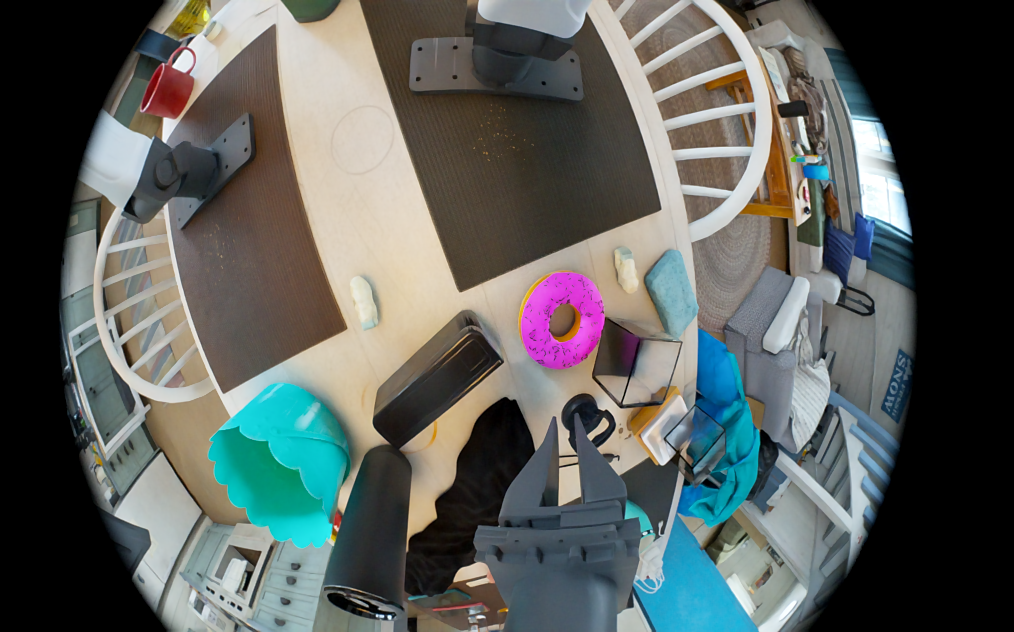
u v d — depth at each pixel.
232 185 0.214
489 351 0.259
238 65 0.160
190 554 0.661
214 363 0.262
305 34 0.179
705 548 2.806
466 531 0.363
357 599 0.142
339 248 0.264
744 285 1.277
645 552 0.561
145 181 0.072
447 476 0.355
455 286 0.292
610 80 0.250
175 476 0.991
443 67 0.218
